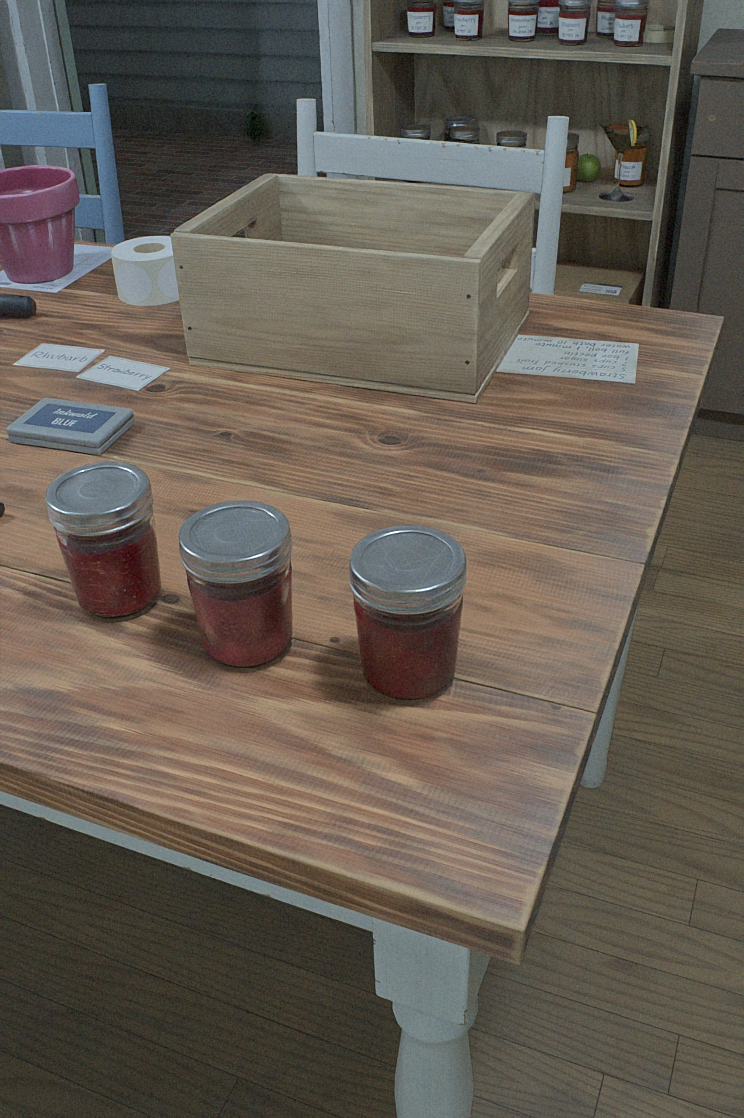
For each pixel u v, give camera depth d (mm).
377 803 621
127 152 4980
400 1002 713
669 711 1745
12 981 1358
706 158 2129
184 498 912
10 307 1254
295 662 729
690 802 1581
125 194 4377
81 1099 1225
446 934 575
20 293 1340
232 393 1080
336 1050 1271
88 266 1416
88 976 1362
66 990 1346
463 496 902
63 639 756
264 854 600
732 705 1752
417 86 2696
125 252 1284
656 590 2020
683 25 2128
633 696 1777
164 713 690
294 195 1230
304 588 799
